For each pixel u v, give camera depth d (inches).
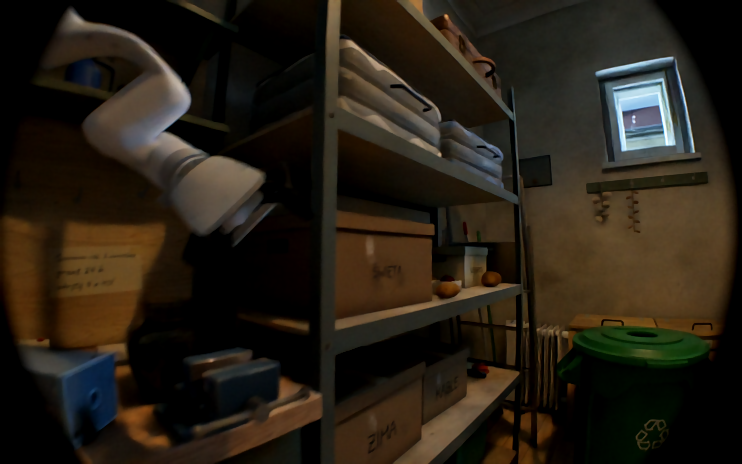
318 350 22.47
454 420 42.46
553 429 72.41
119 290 28.27
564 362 56.72
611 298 80.24
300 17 36.83
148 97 15.02
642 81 80.68
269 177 15.76
